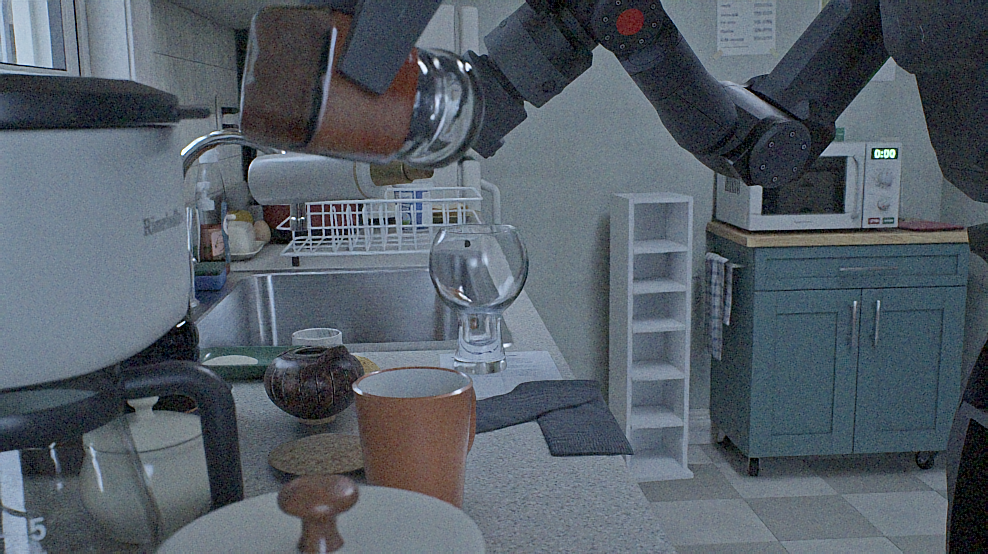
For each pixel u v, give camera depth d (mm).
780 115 1034
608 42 896
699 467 3278
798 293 3006
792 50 1076
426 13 393
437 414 633
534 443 825
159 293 430
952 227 3045
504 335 1204
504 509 690
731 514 2896
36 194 366
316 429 869
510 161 3299
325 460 749
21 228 364
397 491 398
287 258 1889
